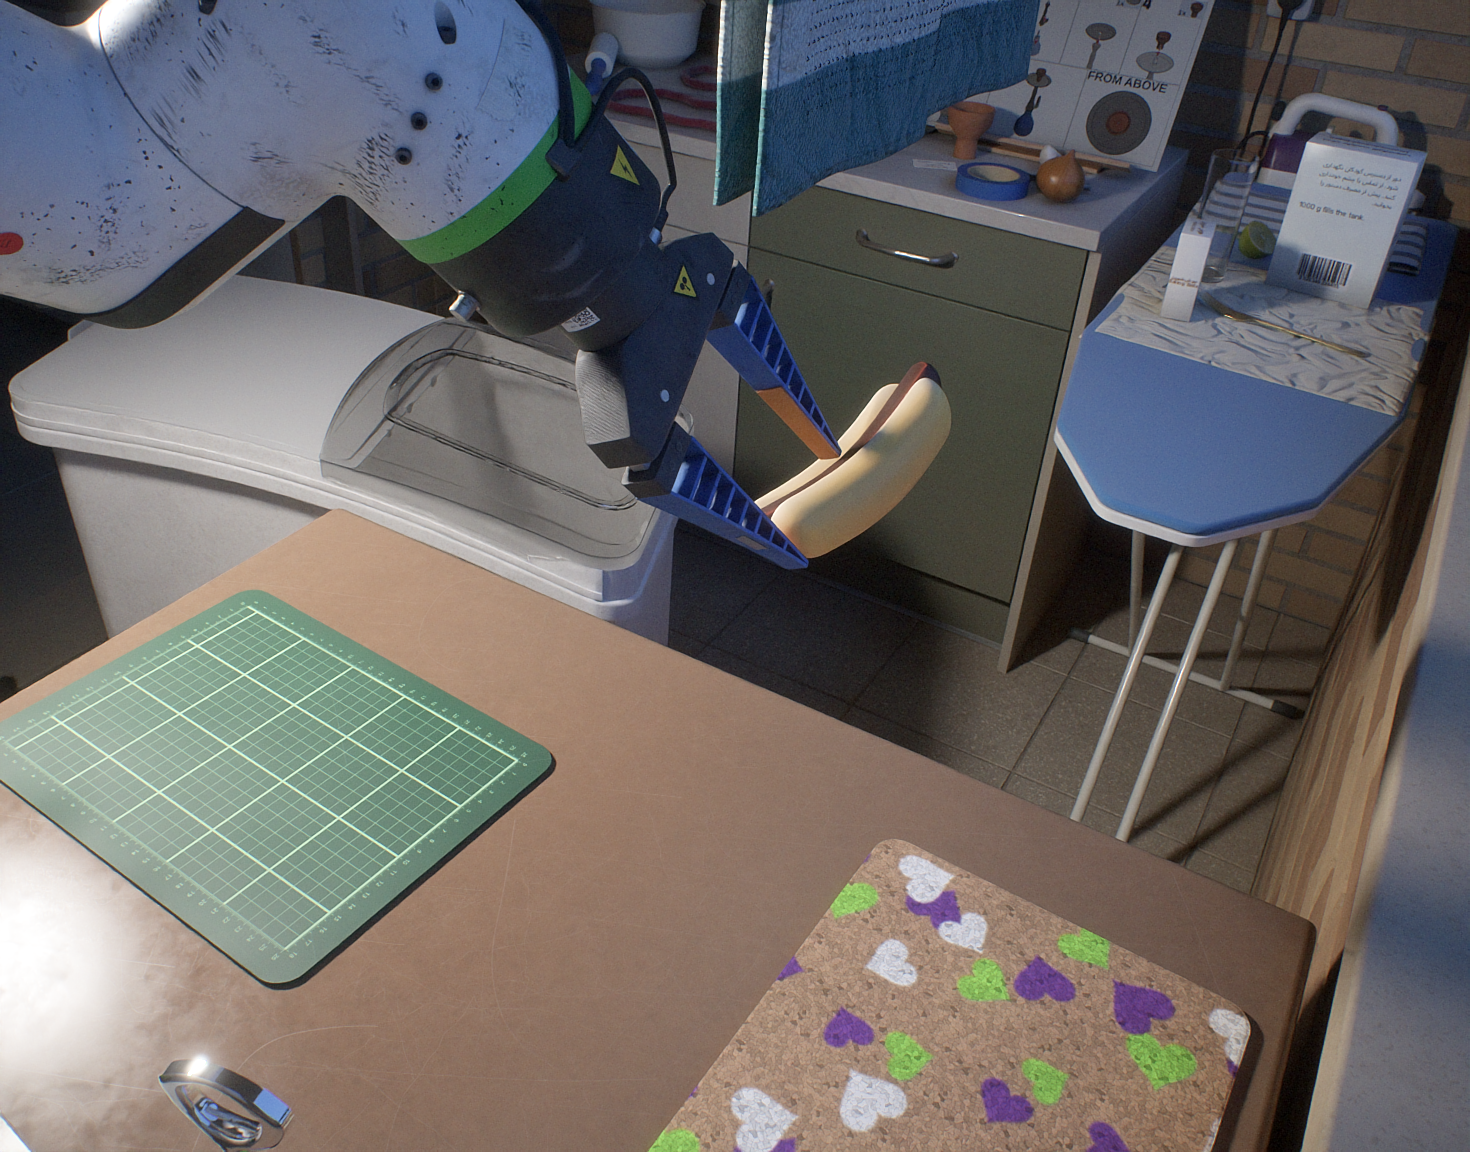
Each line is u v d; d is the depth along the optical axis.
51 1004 0.630
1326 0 2.006
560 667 0.873
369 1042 0.623
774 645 2.333
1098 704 2.247
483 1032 0.631
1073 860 0.752
